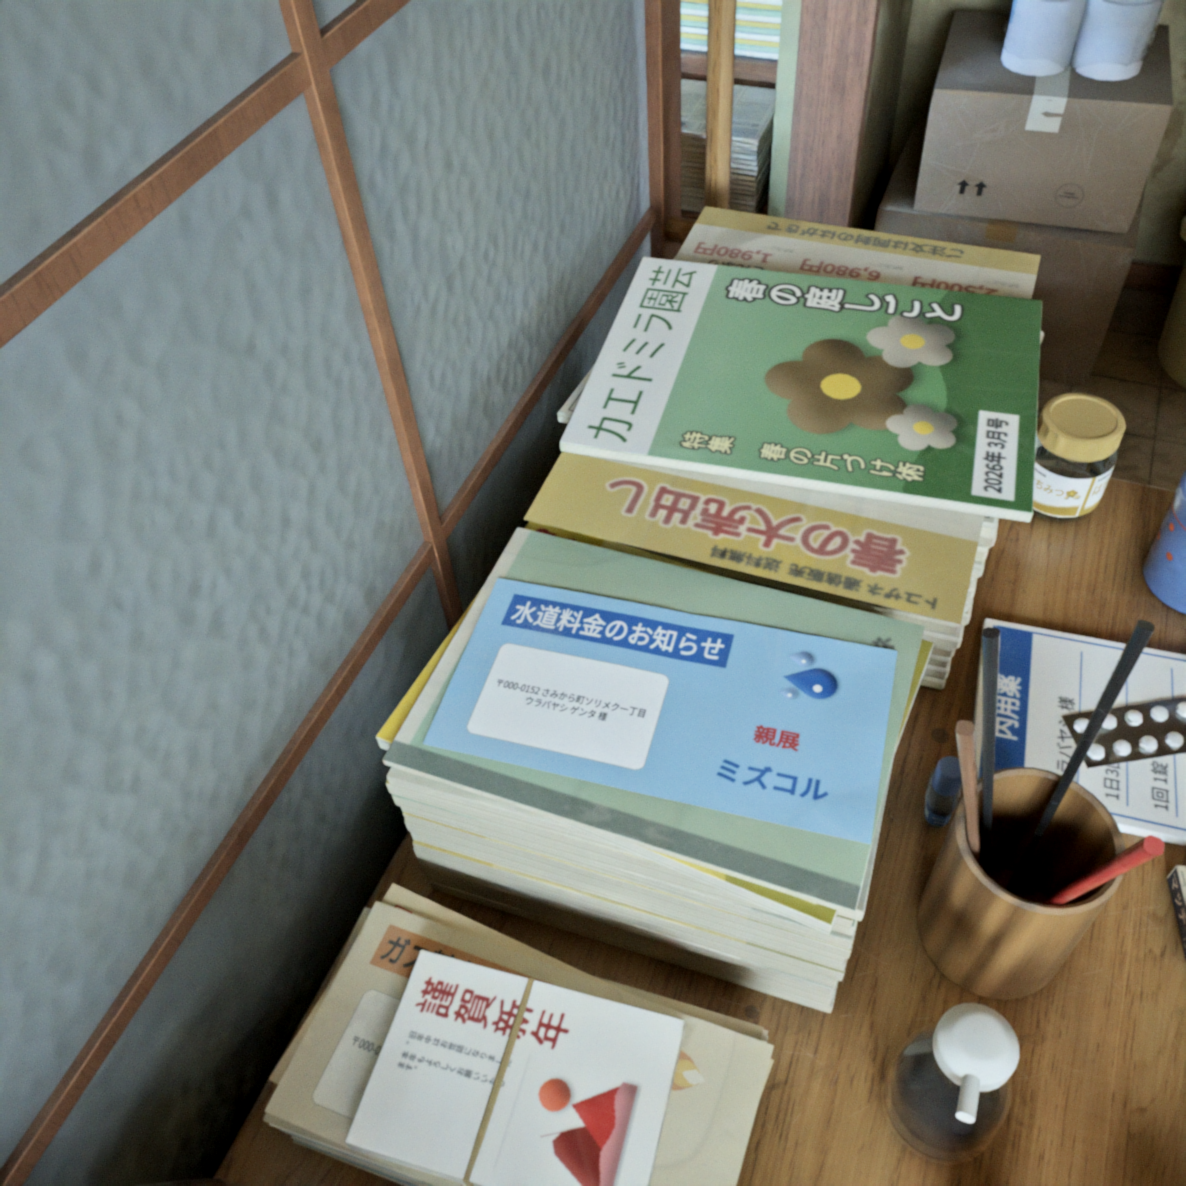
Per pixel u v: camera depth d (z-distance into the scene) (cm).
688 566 64.9
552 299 80.9
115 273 41.0
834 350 71.7
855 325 73.3
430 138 59.3
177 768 52.5
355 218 53.4
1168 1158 56.7
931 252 79.8
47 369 39.2
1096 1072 59.6
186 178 42.3
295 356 52.9
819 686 58.0
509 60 65.4
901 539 61.6
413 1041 55.3
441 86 59.0
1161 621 79.1
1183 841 67.6
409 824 62.3
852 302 74.9
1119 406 197.2
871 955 64.5
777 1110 59.3
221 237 45.9
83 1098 52.2
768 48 206.5
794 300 75.5
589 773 55.4
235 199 46.1
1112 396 199.1
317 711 62.8
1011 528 85.9
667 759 55.7
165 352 44.5
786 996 62.8
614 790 54.8
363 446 61.0
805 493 64.4
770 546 61.8
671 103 90.7
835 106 174.0
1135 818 68.3
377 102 53.9
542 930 66.8
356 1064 56.1
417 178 59.1
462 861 63.3
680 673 59.1
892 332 72.5
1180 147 197.9
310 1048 56.8
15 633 40.9
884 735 55.8
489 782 55.5
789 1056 61.1
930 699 76.0
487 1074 54.1
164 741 51.0
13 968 45.4
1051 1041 60.8
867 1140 58.1
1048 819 58.9
